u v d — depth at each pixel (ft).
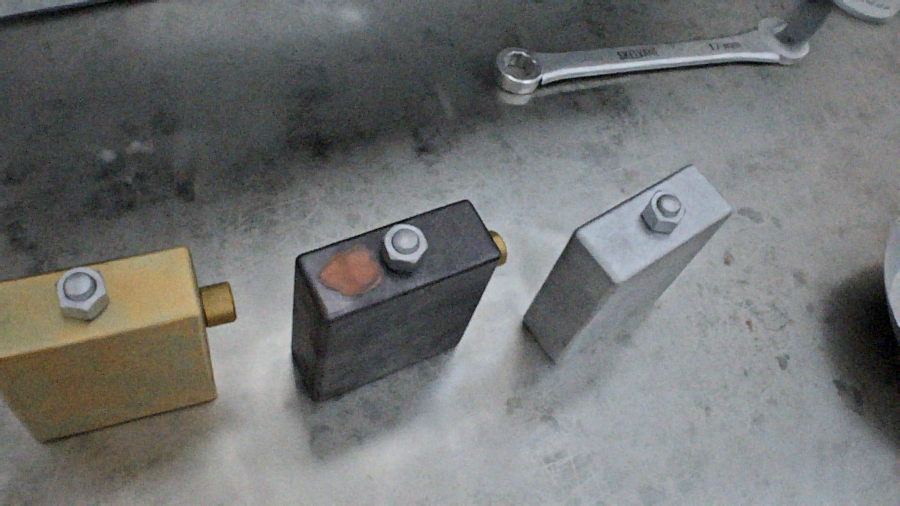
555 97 1.567
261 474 1.081
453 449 1.158
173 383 1.018
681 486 1.202
